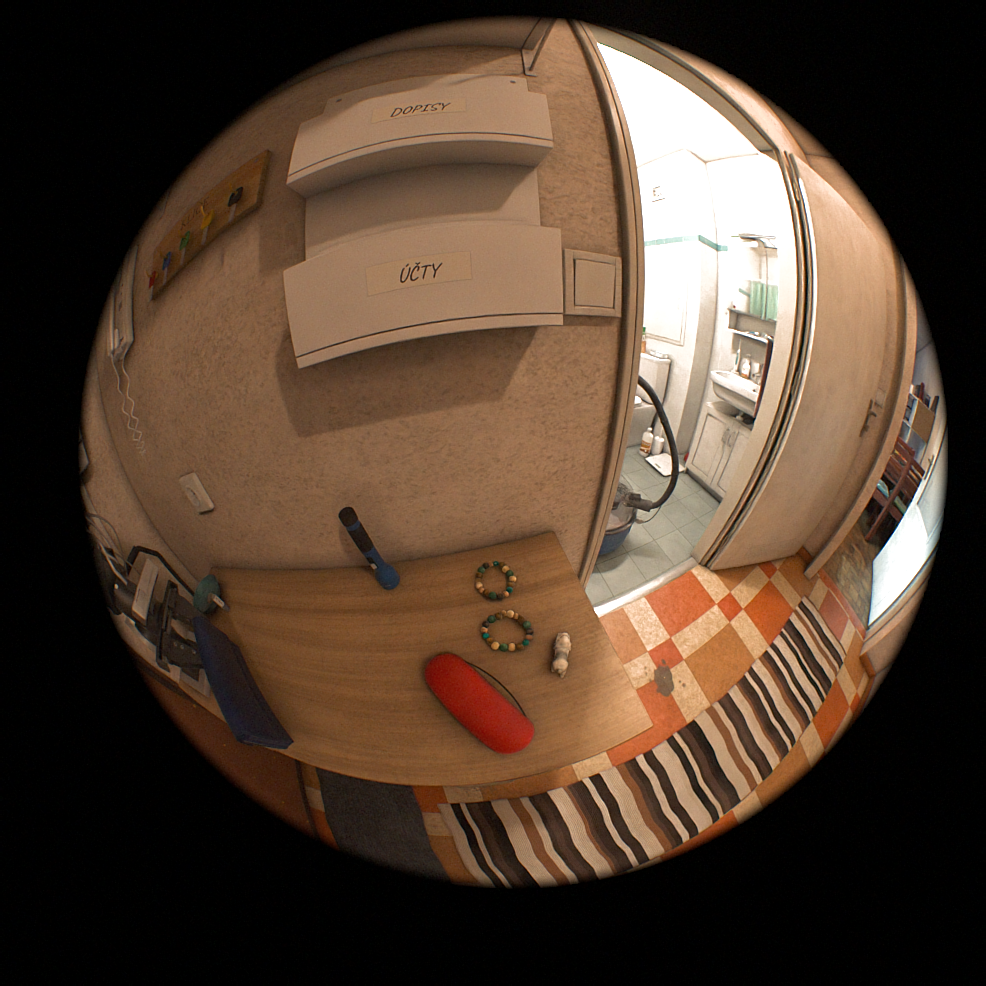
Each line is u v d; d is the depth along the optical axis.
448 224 0.180
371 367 0.244
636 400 1.809
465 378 0.282
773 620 0.610
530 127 0.099
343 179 0.108
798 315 0.378
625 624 0.869
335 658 0.227
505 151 0.126
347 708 0.165
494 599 0.342
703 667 0.591
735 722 0.294
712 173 0.623
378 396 0.263
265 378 0.201
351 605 0.312
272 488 0.268
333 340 0.173
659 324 1.676
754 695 0.351
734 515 0.837
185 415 0.153
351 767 0.084
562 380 0.315
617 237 0.227
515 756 0.141
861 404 0.328
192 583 0.253
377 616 0.303
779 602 0.670
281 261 0.142
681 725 0.405
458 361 0.270
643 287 0.259
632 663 0.709
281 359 0.200
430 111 0.068
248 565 0.318
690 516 1.349
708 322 1.340
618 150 0.142
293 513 0.299
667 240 1.245
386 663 0.240
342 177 0.104
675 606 0.886
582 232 0.219
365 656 0.243
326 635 0.255
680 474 1.718
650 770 0.273
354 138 0.065
